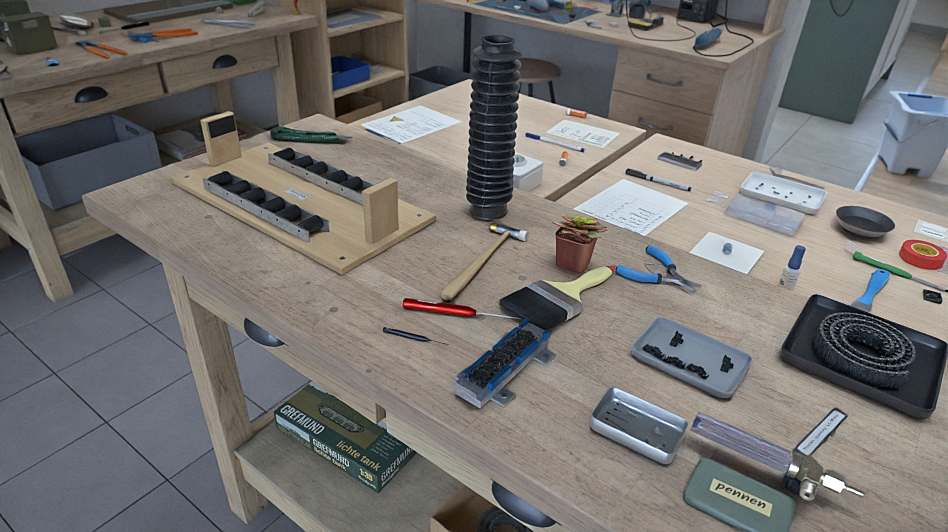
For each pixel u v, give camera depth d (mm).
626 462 678
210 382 1282
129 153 2335
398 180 1196
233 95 3121
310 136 1314
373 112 3071
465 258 988
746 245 1137
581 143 1500
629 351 824
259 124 3302
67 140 2429
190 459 1690
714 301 921
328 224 1006
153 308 2201
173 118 2921
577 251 944
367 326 845
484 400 728
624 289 936
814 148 3591
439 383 763
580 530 640
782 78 2882
